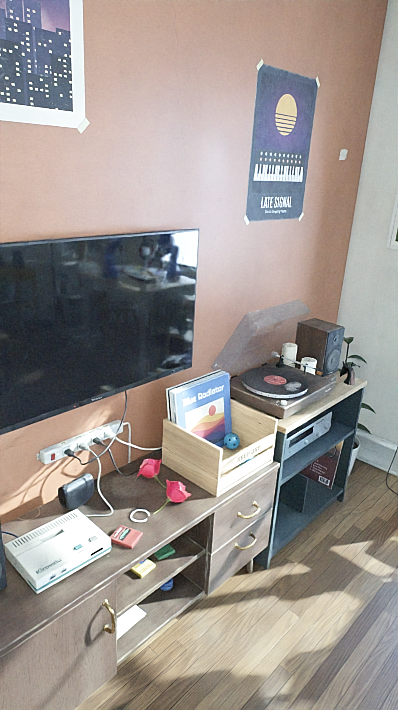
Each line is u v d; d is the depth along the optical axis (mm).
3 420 1491
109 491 1842
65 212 1529
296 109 2223
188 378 2200
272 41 1989
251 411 2083
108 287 1640
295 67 2139
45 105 1389
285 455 2285
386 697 1769
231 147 1987
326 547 2457
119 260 1642
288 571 2297
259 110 2046
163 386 2092
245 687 1775
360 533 2566
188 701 1718
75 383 1652
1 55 1270
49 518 1687
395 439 3042
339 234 2839
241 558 2073
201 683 1780
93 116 1508
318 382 2306
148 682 1773
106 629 1511
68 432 1783
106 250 1593
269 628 2008
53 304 1505
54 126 1427
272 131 2144
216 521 1836
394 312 2868
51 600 1377
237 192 2090
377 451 3130
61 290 1512
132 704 1698
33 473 1720
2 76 1286
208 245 2051
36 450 1702
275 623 2031
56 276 1486
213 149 1917
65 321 1554
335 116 2470
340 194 2721
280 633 1989
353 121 2607
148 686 1759
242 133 2011
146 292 1771
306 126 2314
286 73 2103
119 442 1991
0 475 1624
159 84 1651
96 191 1589
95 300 1616
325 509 2725
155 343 1878
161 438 2179
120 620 1803
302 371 2421
